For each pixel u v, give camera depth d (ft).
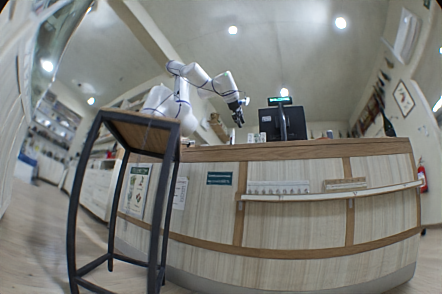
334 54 6.280
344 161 2.028
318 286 1.420
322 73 7.949
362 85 7.431
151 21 5.696
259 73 9.280
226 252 2.202
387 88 4.815
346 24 4.141
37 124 6.695
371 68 5.783
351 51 5.525
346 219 1.694
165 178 1.515
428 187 1.919
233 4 5.033
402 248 0.877
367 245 1.329
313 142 2.375
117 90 11.405
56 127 9.086
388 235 1.180
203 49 7.912
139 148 2.785
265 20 5.652
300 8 4.454
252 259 2.027
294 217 2.067
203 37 7.090
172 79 8.880
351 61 6.159
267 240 2.078
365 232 1.449
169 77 9.029
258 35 6.617
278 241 2.009
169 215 2.554
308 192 2.001
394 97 4.312
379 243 1.217
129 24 4.999
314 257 1.668
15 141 0.848
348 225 1.634
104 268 1.786
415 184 1.037
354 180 1.739
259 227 2.209
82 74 8.688
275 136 3.489
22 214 1.162
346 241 1.546
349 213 1.699
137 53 7.909
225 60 8.620
